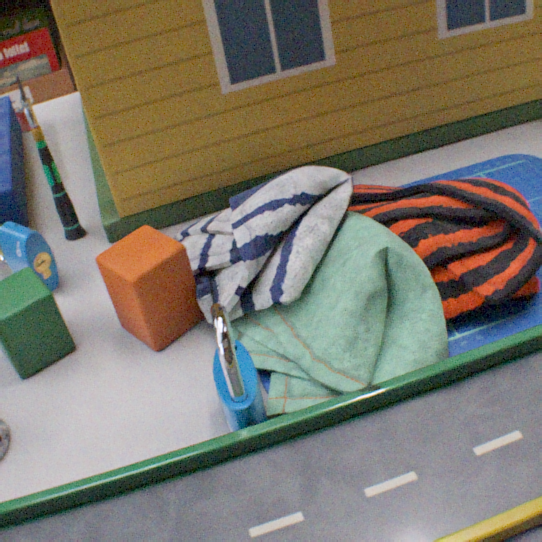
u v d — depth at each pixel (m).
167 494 0.344
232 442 0.350
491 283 0.401
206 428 0.390
